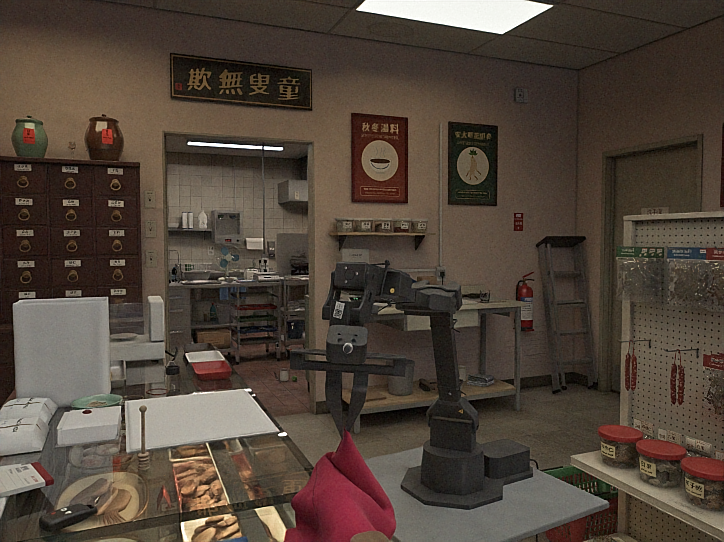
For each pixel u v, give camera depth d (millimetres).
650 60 4524
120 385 1531
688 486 1828
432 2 3713
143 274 3888
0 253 3304
